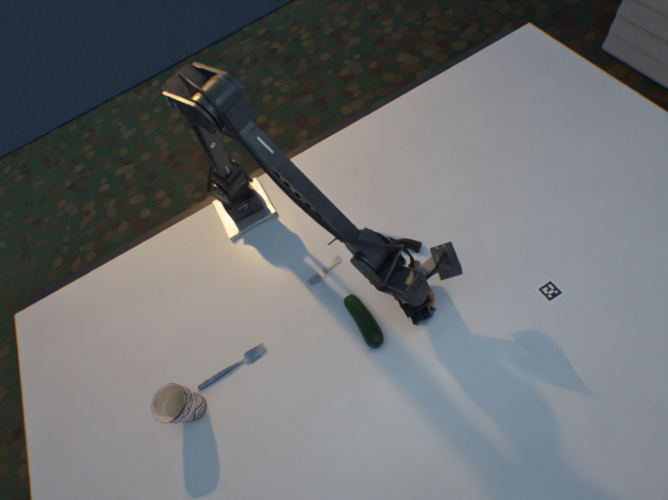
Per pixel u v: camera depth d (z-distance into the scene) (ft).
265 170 2.235
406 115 4.078
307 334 3.242
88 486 3.056
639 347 2.723
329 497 2.696
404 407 2.850
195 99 2.060
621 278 2.946
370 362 3.040
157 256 3.914
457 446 2.677
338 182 3.871
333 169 3.956
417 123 4.001
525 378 2.777
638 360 2.690
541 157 3.538
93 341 3.626
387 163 3.854
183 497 2.883
